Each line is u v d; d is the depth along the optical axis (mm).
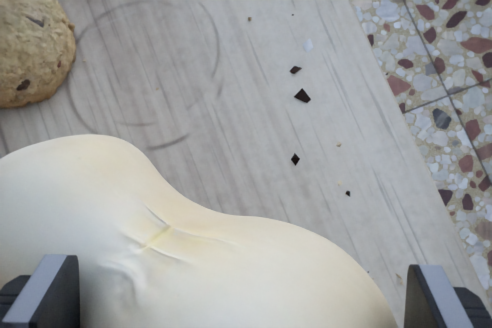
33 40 394
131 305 191
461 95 1371
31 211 204
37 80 397
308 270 191
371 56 412
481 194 1328
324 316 184
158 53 417
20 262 207
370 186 395
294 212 394
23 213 205
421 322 183
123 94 412
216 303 182
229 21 420
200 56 416
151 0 424
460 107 1366
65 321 189
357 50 413
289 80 411
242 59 414
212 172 400
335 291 190
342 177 397
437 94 1373
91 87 414
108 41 420
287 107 407
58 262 192
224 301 182
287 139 403
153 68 415
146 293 190
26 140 408
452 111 1365
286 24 418
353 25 417
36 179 206
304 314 182
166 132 406
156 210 208
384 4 1417
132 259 199
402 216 391
